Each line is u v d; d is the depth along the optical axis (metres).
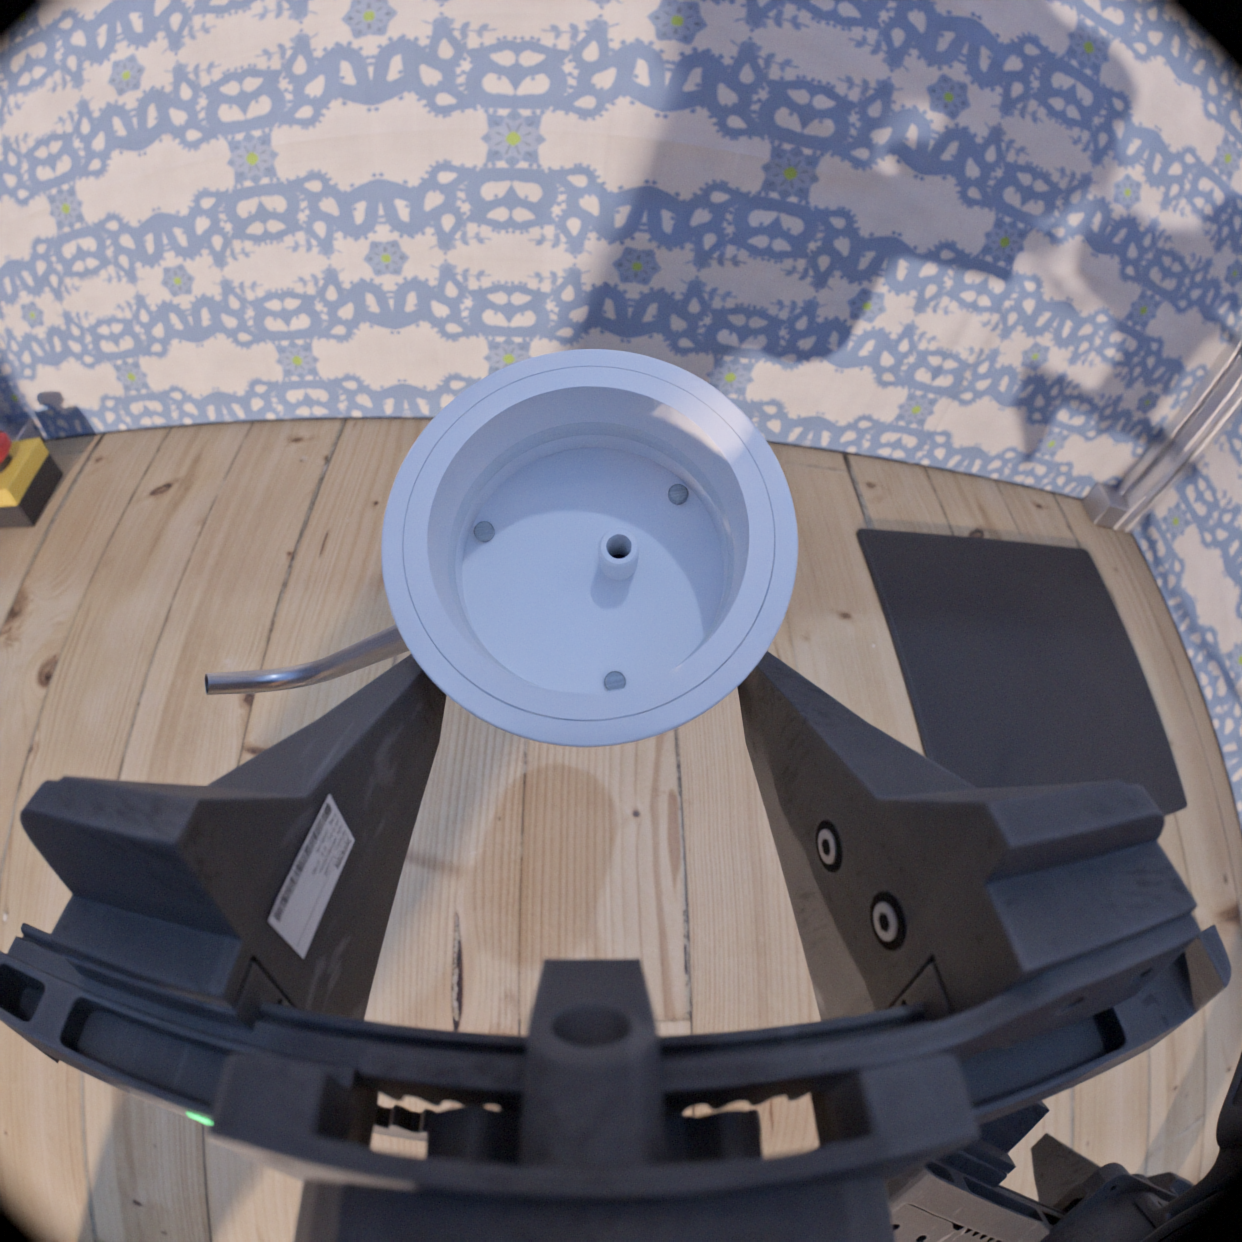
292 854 0.067
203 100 0.237
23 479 0.378
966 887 0.053
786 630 0.426
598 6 0.227
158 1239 0.158
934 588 0.460
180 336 0.396
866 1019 0.057
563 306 0.414
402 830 0.102
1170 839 0.359
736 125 0.293
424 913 0.304
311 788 0.073
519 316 0.420
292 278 0.371
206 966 0.051
